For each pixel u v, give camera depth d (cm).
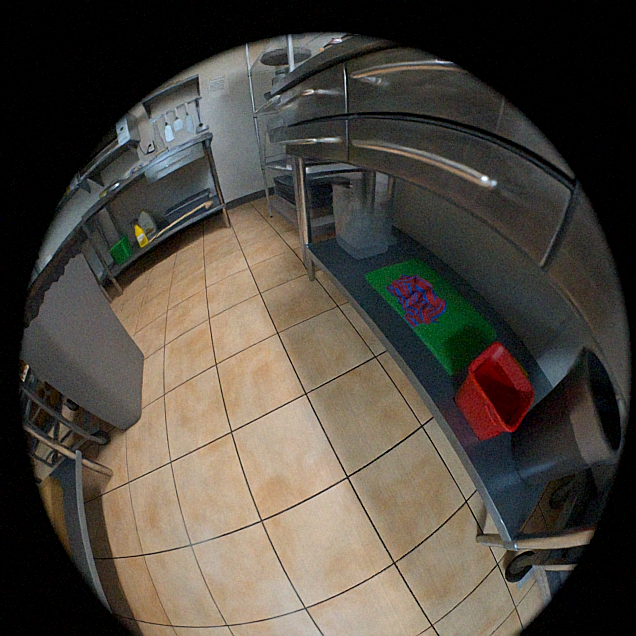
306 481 61.3
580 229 6.0
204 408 74.8
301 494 59.3
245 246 136.8
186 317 102.4
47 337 21.2
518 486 35.1
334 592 43.1
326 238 132.9
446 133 14.1
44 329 19.3
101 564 31.5
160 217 155.0
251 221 164.2
